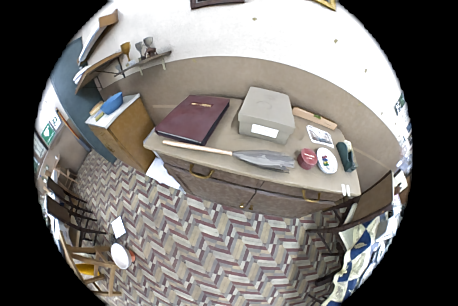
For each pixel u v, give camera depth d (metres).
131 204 0.998
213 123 0.427
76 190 0.948
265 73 0.446
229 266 0.682
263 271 0.620
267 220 0.919
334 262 0.443
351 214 0.425
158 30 0.315
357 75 0.194
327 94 0.379
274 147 0.396
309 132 0.440
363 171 0.573
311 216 0.867
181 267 0.659
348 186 0.270
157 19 0.250
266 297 0.417
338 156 0.356
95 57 0.359
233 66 0.464
